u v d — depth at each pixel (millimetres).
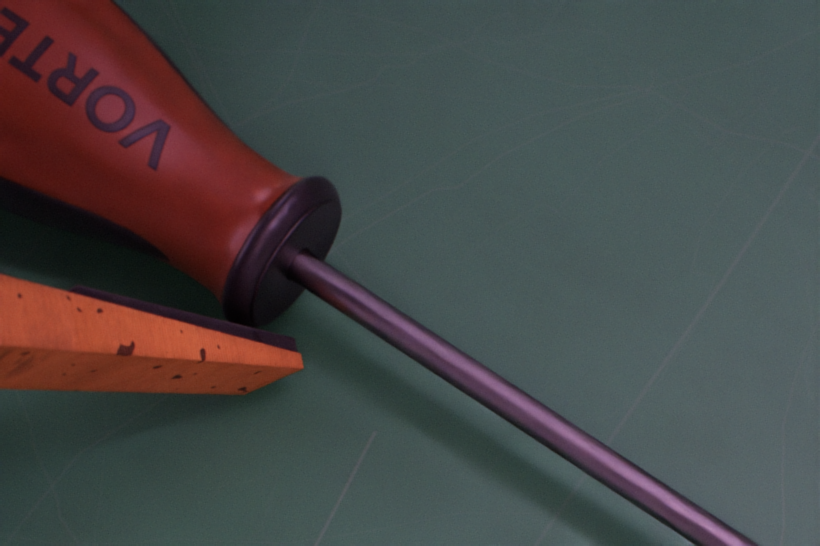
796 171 266
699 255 265
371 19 274
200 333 242
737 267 264
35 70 248
